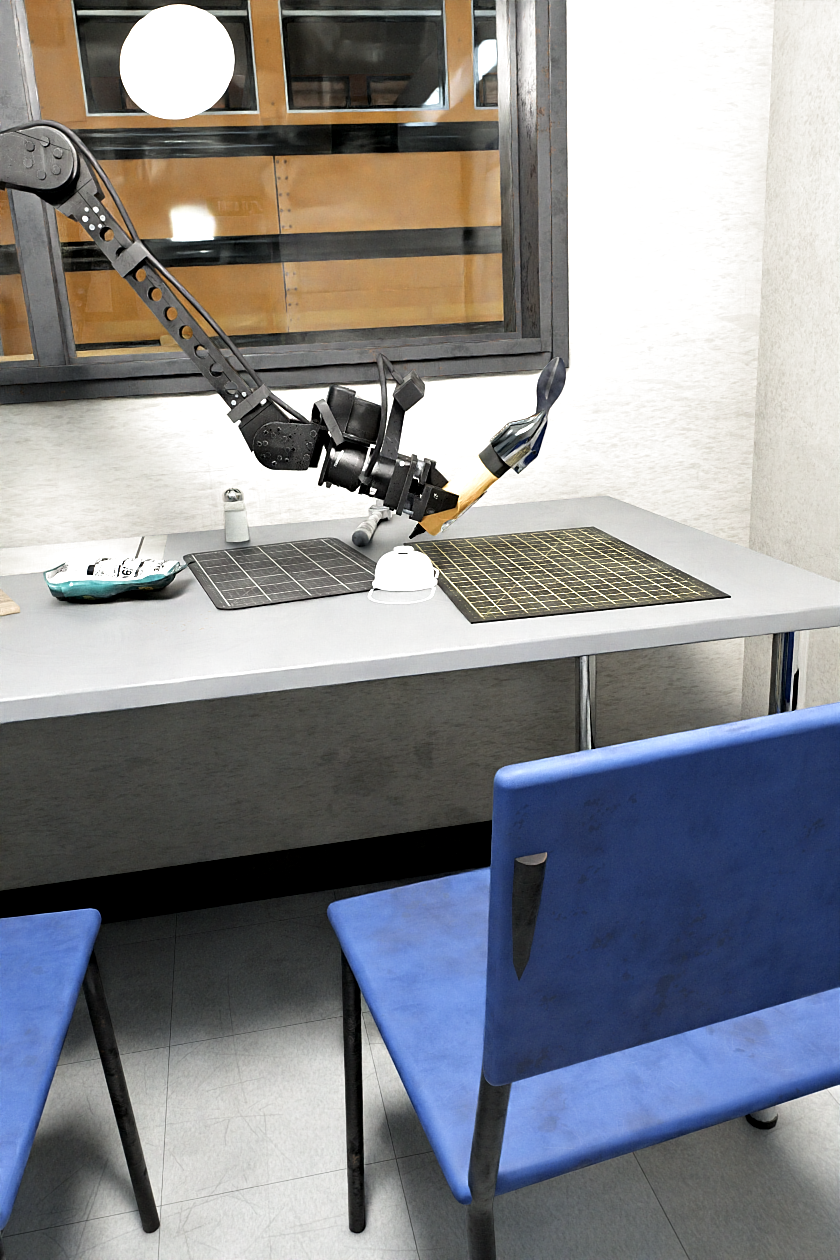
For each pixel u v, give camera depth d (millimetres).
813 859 637
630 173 1691
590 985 618
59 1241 1218
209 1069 1493
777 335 1757
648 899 603
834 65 1525
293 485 1728
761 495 1866
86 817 1825
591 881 580
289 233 3690
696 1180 1253
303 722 1855
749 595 1118
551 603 1122
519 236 1771
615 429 1813
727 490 1890
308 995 1649
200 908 1917
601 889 586
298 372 1665
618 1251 1163
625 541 1430
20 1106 805
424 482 1222
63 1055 1540
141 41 5478
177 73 5561
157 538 1645
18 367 1673
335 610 1153
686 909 618
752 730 576
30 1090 823
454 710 1909
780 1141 1305
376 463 1226
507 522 1619
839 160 1538
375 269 3784
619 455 1829
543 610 1096
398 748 1908
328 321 3802
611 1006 633
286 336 3780
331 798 1910
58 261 1639
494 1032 611
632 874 589
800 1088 790
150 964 1756
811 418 1683
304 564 1383
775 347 1767
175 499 1696
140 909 1894
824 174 1578
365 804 1928
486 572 1283
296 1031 1564
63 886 1850
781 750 586
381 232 3747
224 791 1863
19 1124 787
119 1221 1241
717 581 1185
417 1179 1278
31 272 1601
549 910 579
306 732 1862
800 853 630
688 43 1650
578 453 1812
